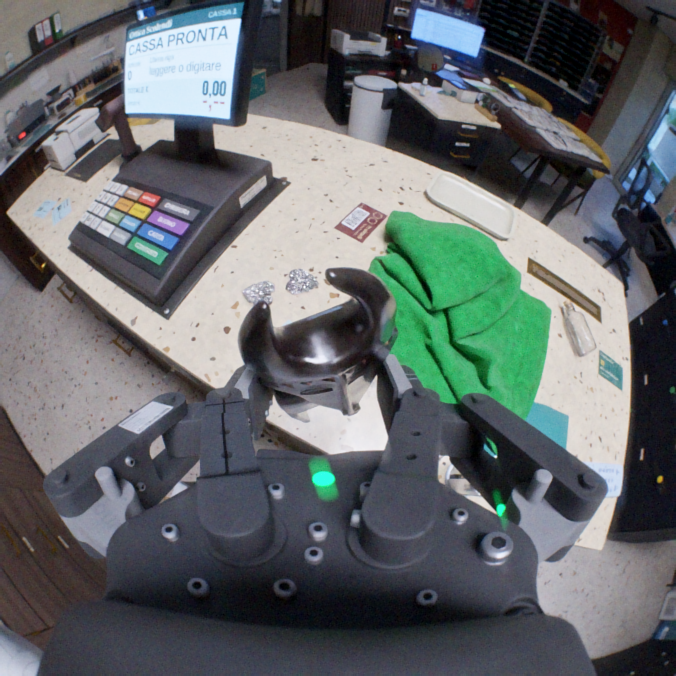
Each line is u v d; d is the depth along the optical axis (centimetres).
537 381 38.8
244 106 32.5
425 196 54.5
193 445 9.1
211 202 41.2
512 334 39.9
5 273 128.5
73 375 120.6
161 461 8.7
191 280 41.7
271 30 263.9
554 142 120.2
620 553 91.5
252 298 40.9
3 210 81.7
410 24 233.9
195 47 25.7
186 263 40.3
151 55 27.3
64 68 82.9
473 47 169.9
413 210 52.2
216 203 41.1
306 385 11.2
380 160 58.8
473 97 126.1
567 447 35.0
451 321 39.6
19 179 83.3
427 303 38.6
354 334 10.2
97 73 106.2
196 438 9.1
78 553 63.2
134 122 67.7
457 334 38.6
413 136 140.6
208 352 37.8
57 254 43.3
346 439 34.6
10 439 83.2
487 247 40.3
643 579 75.5
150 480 7.2
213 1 19.6
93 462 5.5
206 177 43.5
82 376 121.2
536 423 36.1
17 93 60.6
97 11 64.7
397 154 60.7
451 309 39.8
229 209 43.4
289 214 49.2
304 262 44.9
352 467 6.6
